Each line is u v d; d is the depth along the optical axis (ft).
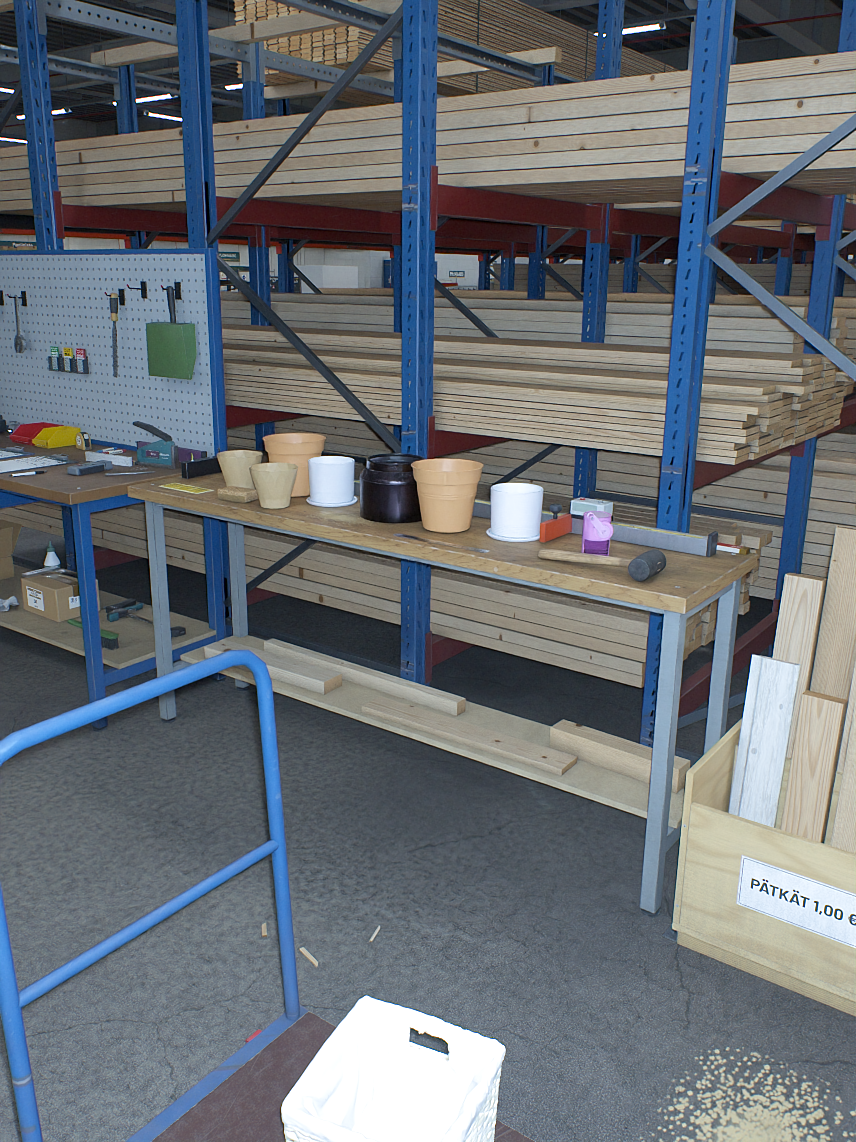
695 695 11.533
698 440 10.078
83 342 13.687
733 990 7.683
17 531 15.349
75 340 13.782
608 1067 6.917
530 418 11.200
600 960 8.004
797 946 7.412
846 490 13.642
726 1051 7.073
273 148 13.163
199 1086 5.760
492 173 11.313
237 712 12.468
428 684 12.799
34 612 13.709
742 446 10.077
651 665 10.494
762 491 14.346
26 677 13.469
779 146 9.473
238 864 5.742
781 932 7.464
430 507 9.284
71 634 12.931
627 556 8.664
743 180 9.949
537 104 11.537
